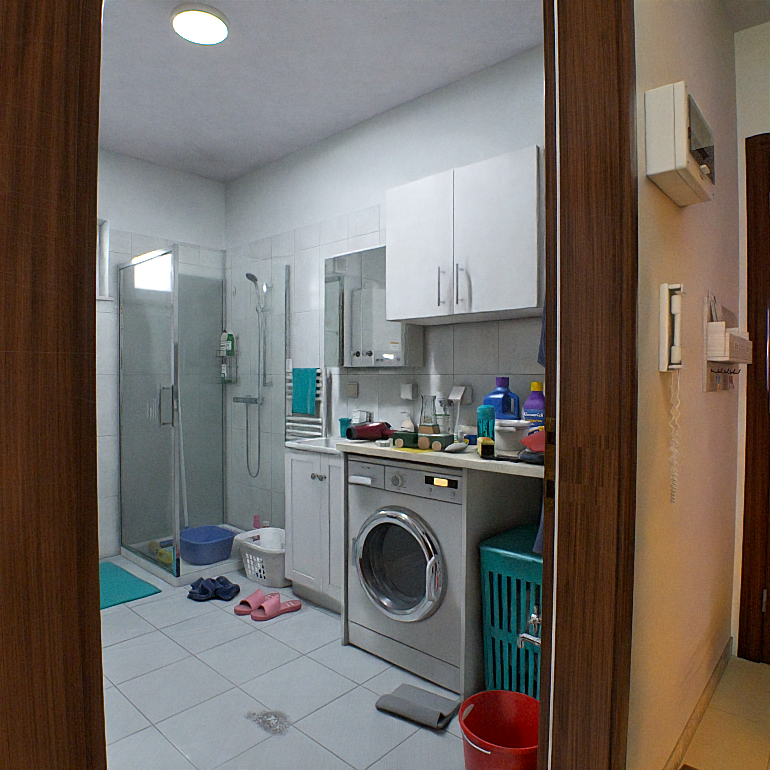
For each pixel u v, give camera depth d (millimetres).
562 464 1168
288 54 2397
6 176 296
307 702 1913
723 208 1926
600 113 1100
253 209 3794
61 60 315
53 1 310
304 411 3252
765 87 2103
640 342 1188
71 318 327
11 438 301
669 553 1409
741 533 2190
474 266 2197
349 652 2278
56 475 319
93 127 343
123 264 3399
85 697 343
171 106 2858
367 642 2258
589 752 1125
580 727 1139
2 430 297
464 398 2553
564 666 1165
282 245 3569
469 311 2216
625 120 1082
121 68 2481
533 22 2157
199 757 1613
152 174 3629
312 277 3363
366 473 2243
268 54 2395
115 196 3450
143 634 2411
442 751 1653
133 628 2465
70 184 324
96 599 349
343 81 2628
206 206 3937
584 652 1135
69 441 327
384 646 2192
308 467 2739
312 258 3362
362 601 2273
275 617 2611
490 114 2487
